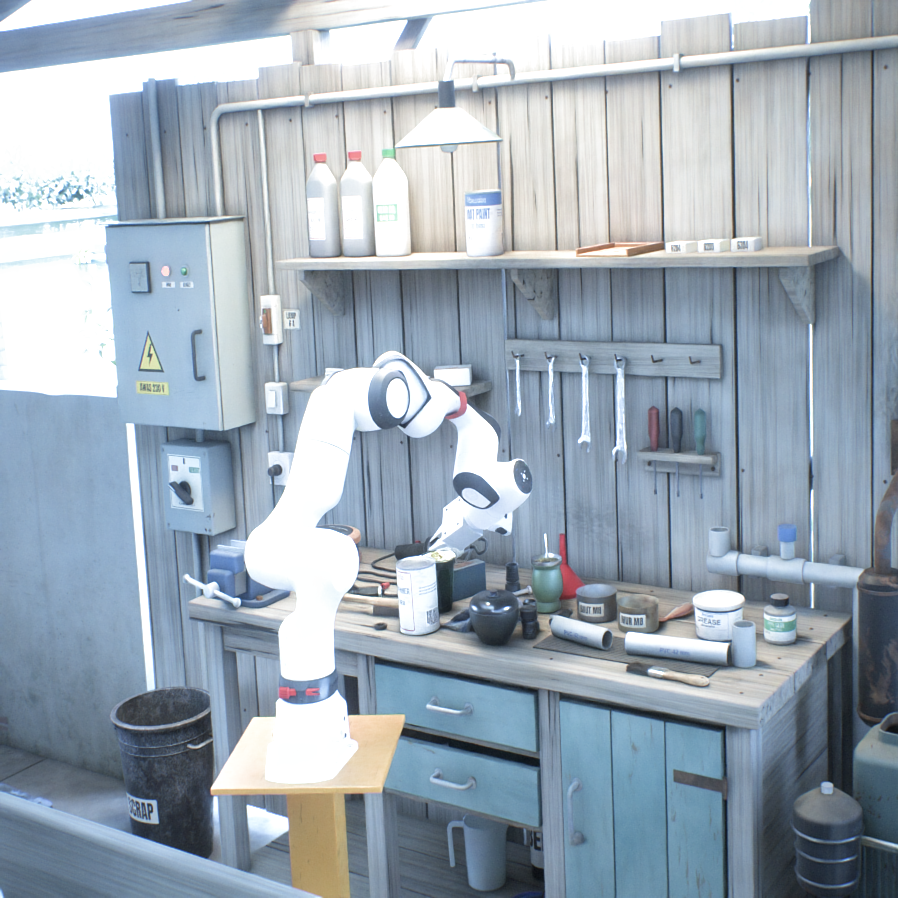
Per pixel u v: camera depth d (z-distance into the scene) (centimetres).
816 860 275.3
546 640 328.5
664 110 344.3
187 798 434.9
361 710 350.9
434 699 335.2
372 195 390.2
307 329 421.7
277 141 417.7
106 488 488.6
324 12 406.1
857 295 323.2
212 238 419.1
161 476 468.6
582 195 360.9
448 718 334.0
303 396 426.6
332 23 405.0
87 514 496.7
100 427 485.7
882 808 281.0
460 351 391.2
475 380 387.6
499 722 325.3
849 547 333.2
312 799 277.8
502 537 391.4
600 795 312.0
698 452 347.5
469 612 329.3
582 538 376.2
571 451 374.2
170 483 444.3
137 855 57.5
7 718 543.8
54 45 475.2
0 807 62.6
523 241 373.2
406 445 406.4
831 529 335.1
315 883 280.5
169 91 440.3
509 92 369.0
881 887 283.2
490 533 393.6
